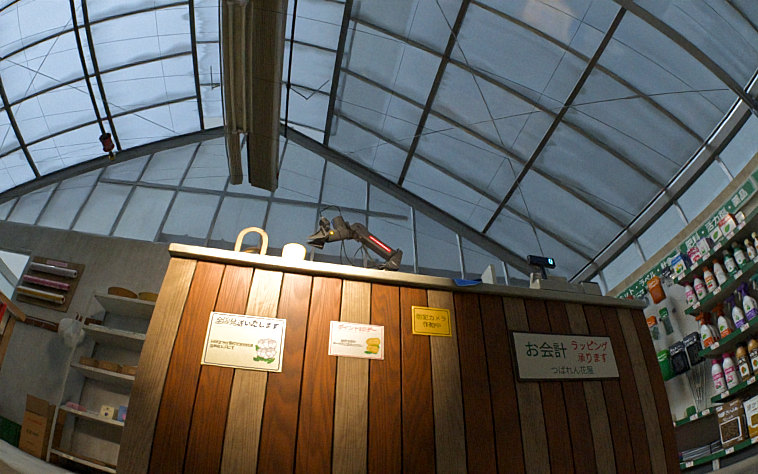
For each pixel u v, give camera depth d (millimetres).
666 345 2576
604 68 2546
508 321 1158
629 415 1042
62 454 1905
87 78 2870
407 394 961
